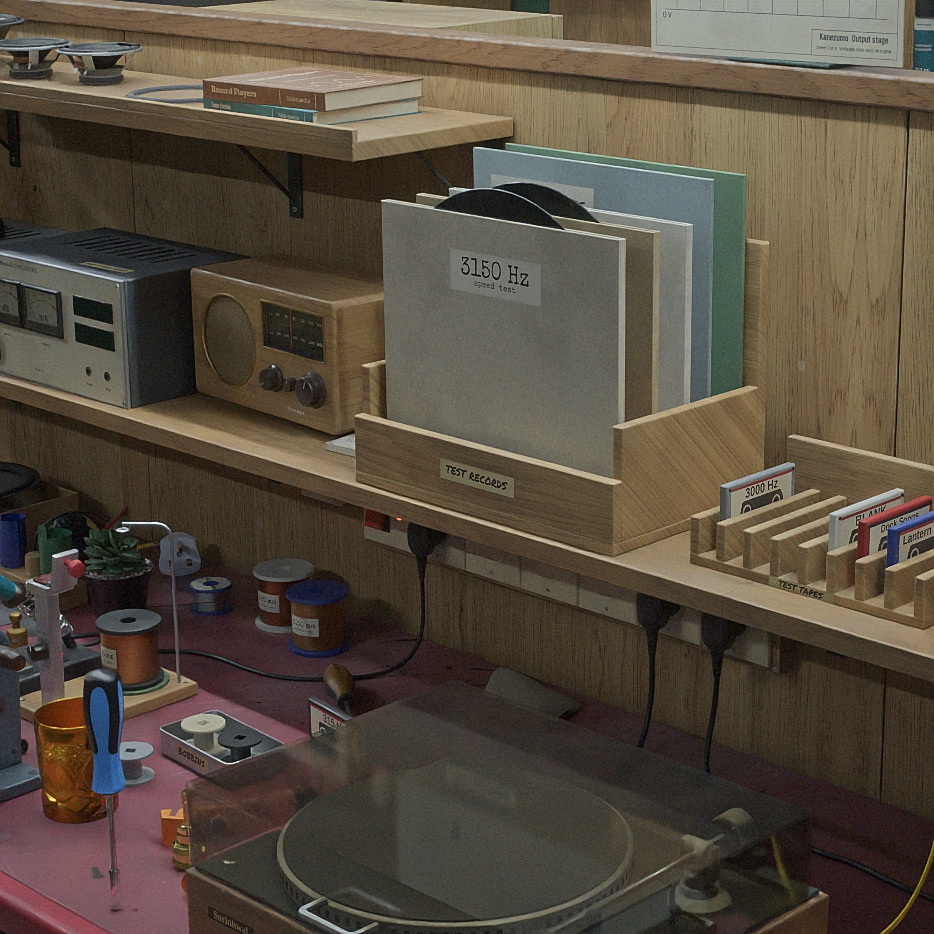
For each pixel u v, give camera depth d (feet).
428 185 8.196
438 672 8.397
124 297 8.314
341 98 7.675
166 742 7.670
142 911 6.620
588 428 6.799
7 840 7.086
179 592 9.284
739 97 7.093
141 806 7.312
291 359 8.037
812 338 7.087
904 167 6.708
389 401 7.429
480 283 7.002
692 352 7.010
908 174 6.701
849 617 6.199
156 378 8.485
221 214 9.100
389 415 7.443
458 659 8.520
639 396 6.833
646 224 6.868
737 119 7.117
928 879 6.747
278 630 8.813
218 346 8.404
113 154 9.542
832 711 7.349
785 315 7.144
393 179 8.323
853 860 6.831
